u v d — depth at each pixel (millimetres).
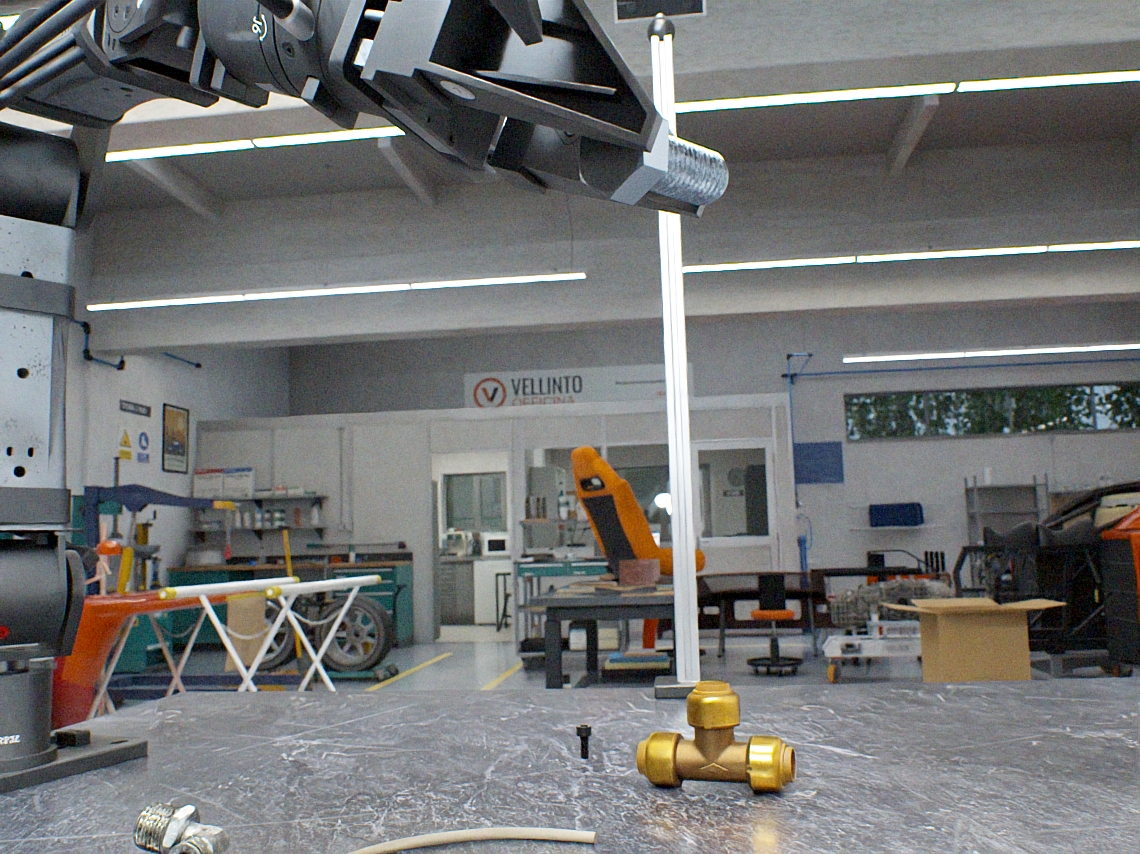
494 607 12903
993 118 8009
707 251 8726
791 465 10598
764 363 13445
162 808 434
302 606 8334
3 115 4547
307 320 9129
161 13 403
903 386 13177
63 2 399
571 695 890
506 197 9111
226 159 8426
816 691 867
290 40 361
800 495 13191
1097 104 7767
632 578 5936
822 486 13167
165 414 10792
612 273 8812
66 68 453
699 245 8741
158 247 9504
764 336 13485
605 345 13750
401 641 10437
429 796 539
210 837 418
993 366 12949
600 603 4969
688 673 877
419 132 355
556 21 306
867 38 4066
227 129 4570
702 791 533
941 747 621
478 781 571
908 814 474
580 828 470
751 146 8492
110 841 463
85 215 634
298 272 9193
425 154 8470
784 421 10671
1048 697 790
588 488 6435
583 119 295
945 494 12954
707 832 457
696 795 525
